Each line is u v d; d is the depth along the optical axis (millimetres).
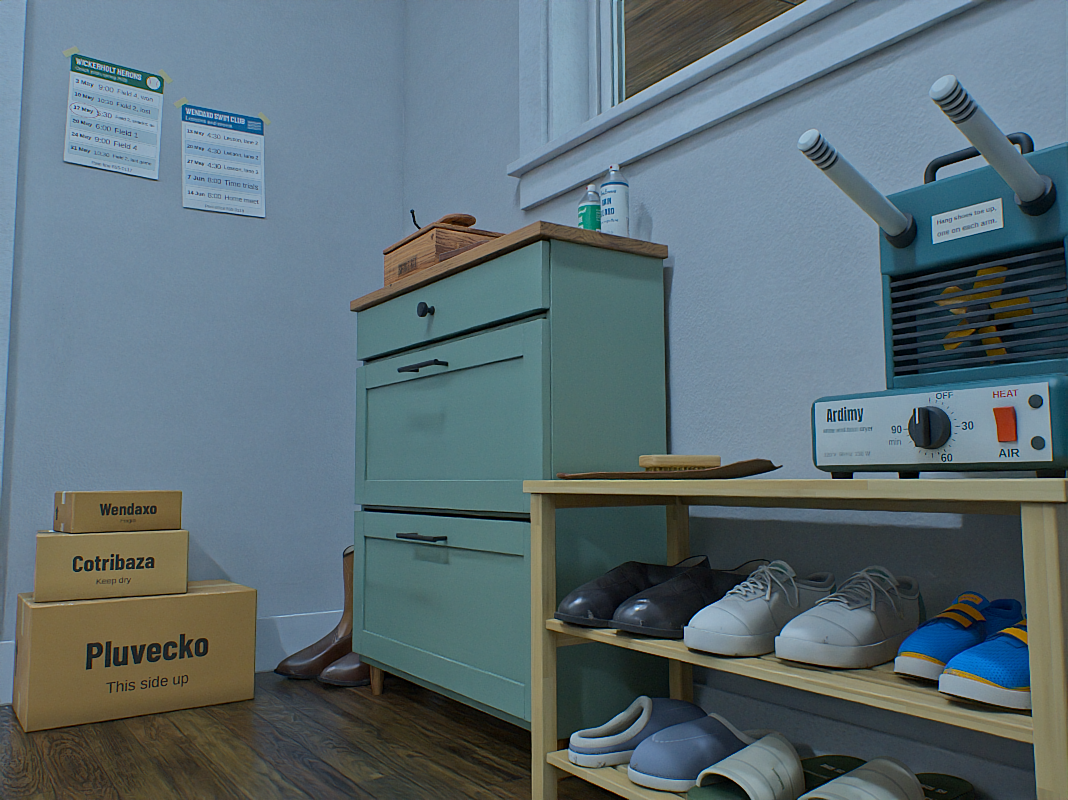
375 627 2002
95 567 1894
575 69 2085
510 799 1389
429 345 1877
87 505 1905
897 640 1065
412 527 1859
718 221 1584
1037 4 1135
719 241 1579
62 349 2128
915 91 1272
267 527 2373
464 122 2385
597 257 1576
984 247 1016
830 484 930
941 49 1242
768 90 1478
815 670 1014
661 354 1645
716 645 1061
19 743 1699
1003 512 1084
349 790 1433
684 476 1191
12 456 2052
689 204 1648
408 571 1880
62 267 2143
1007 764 1114
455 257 1734
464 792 1421
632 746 1304
